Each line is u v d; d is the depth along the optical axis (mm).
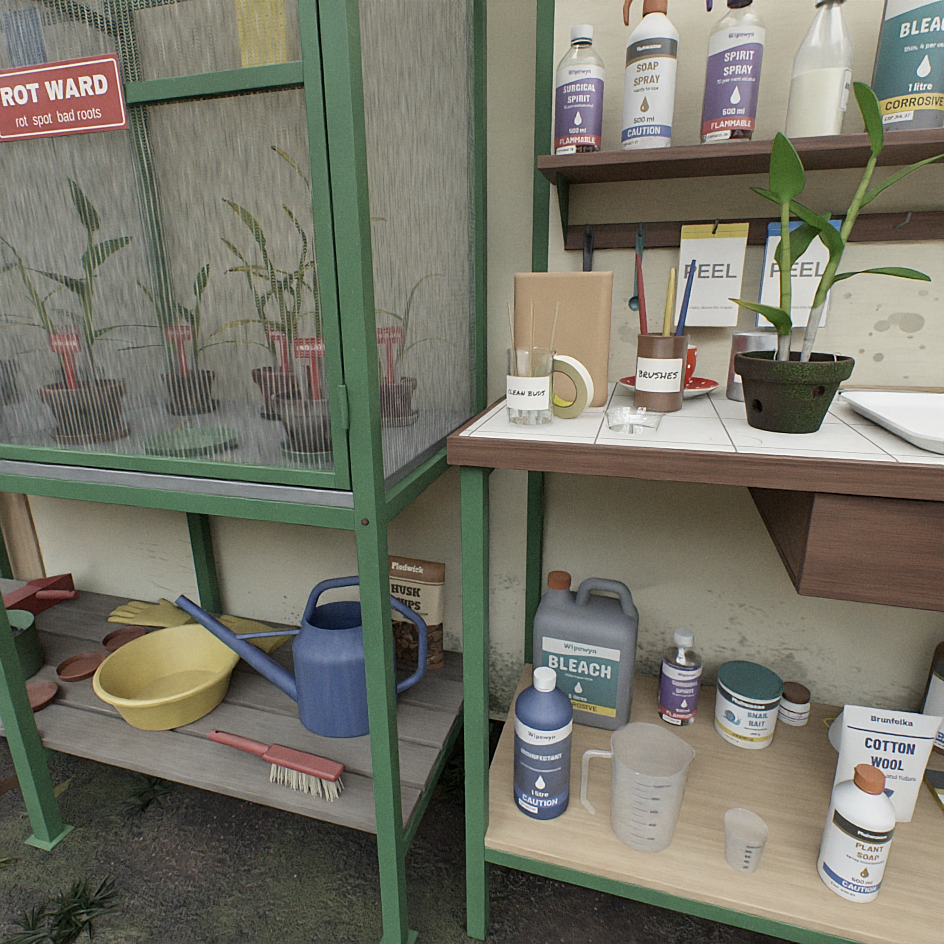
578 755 1072
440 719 1159
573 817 946
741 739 1080
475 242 1104
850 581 646
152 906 1031
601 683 1098
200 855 1123
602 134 1003
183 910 1024
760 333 931
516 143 1093
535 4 1023
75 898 1039
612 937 974
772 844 897
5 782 1293
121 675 1218
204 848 1137
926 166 893
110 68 665
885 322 963
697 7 918
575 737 1115
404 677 1286
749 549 1178
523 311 861
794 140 800
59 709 1198
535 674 910
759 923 812
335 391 700
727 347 1040
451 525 1352
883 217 916
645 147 892
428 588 1264
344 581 1092
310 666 1076
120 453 836
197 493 805
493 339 1206
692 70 942
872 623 1151
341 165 624
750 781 1011
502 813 955
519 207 1122
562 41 981
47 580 1678
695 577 1225
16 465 888
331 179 631
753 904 810
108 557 1694
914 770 900
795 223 926
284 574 1529
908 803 916
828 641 1185
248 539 1531
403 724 1147
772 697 1044
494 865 1098
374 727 830
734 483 640
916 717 893
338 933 985
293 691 1146
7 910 1026
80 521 1685
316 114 617
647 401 840
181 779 1035
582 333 855
